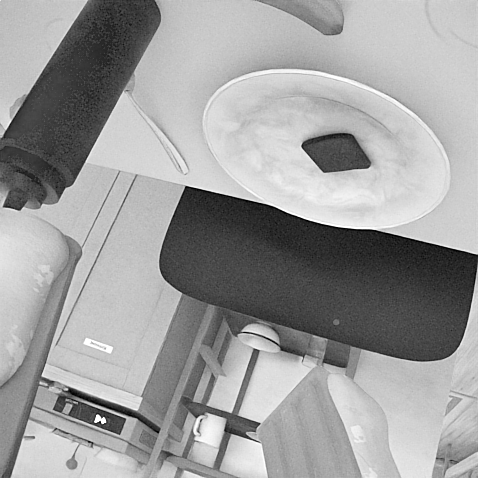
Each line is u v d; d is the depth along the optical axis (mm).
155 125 576
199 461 2039
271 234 818
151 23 430
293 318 779
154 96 546
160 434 1717
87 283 1816
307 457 78
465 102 422
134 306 1762
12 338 52
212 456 2042
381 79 431
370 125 472
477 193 512
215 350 2217
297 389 87
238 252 814
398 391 2067
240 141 538
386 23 384
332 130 494
